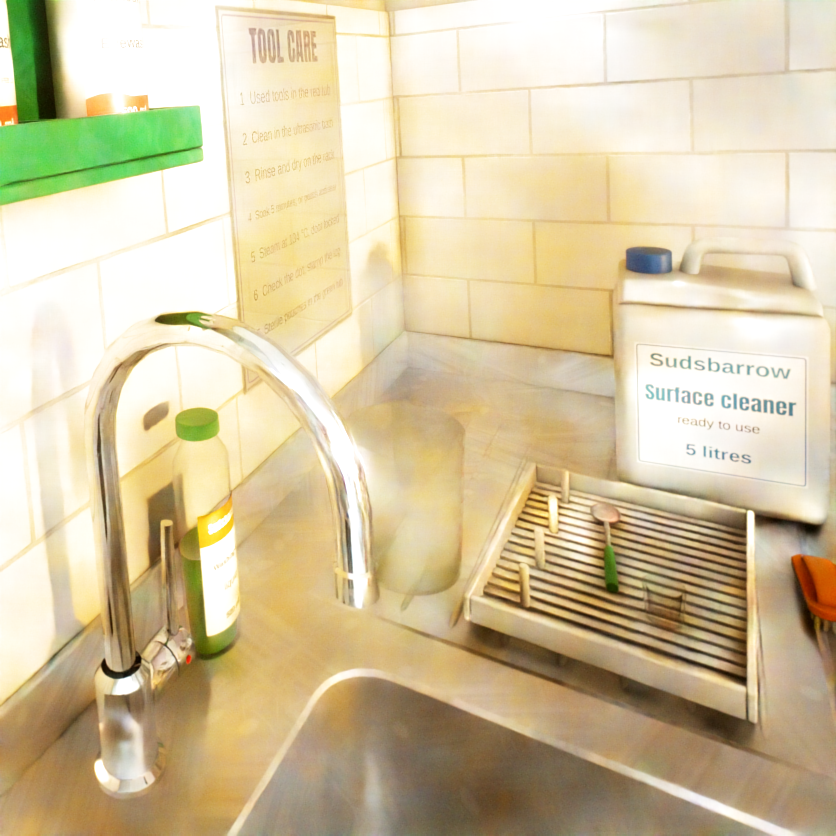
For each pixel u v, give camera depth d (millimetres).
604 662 597
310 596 716
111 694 523
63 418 594
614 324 834
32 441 566
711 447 792
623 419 834
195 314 456
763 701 565
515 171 1126
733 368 773
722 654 597
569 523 784
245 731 571
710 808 490
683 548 728
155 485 691
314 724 594
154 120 540
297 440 917
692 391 794
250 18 840
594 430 998
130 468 662
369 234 1133
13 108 447
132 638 536
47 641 577
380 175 1174
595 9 1039
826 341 736
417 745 605
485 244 1165
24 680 557
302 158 944
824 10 900
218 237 784
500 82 1122
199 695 609
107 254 639
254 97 846
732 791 495
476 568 741
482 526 812
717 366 780
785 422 757
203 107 763
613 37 1031
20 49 544
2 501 542
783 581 692
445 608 692
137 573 668
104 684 529
